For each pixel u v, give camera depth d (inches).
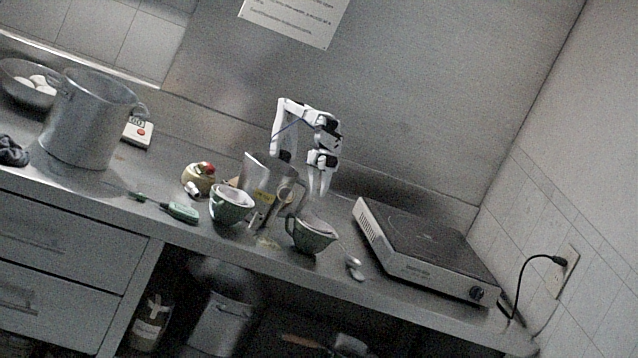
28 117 126.31
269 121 141.45
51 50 133.68
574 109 139.19
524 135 146.71
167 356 126.97
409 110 144.32
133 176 124.34
